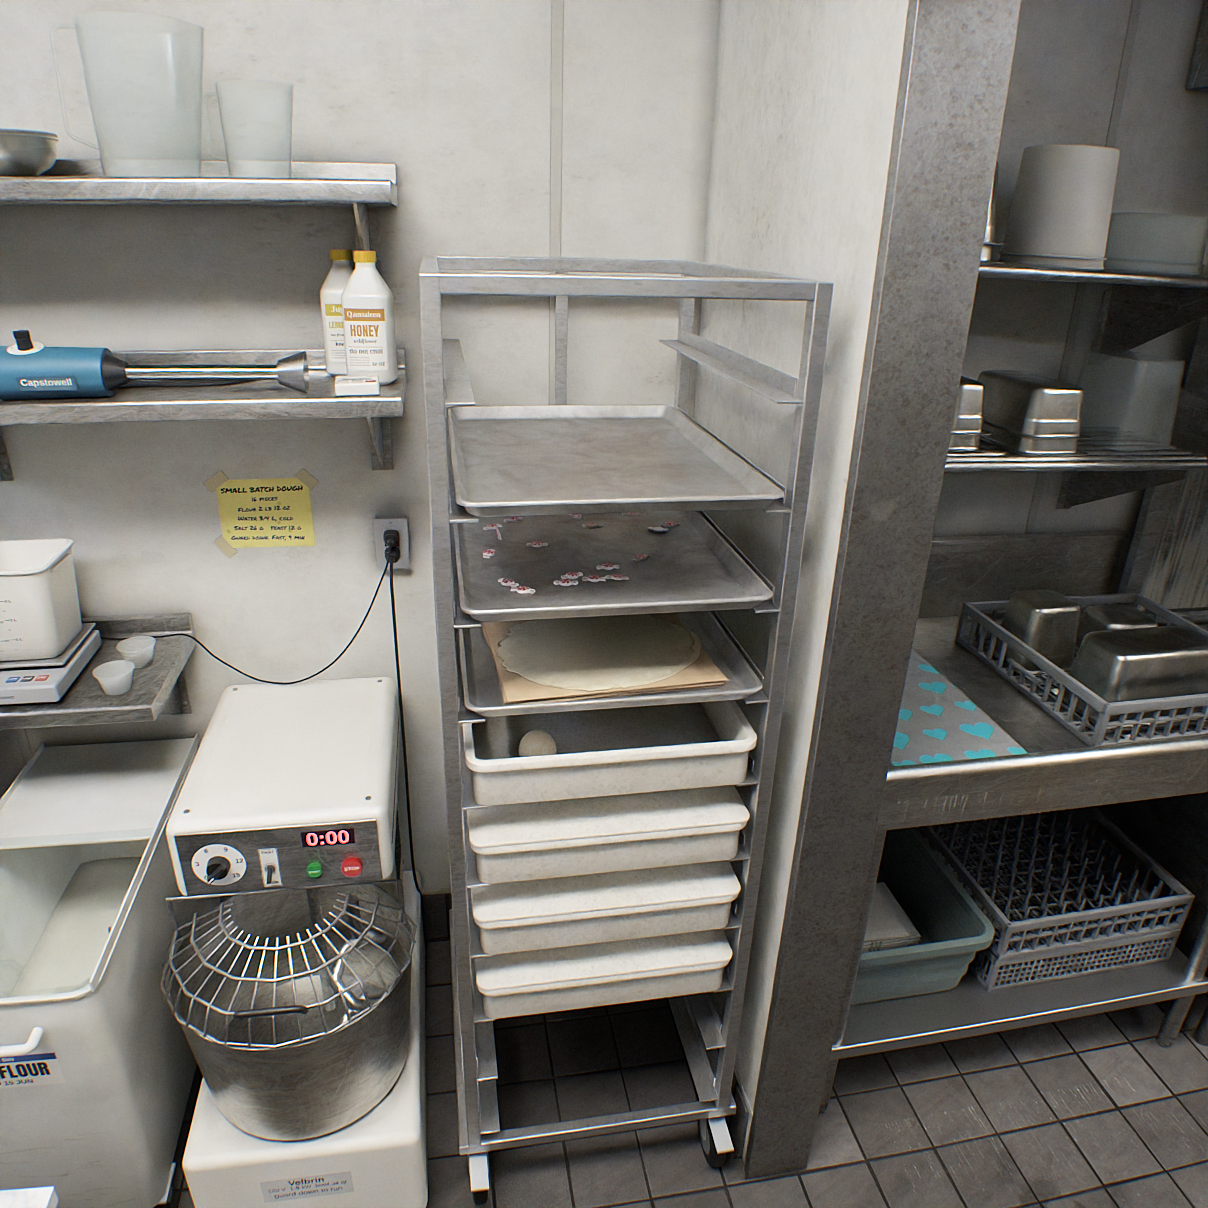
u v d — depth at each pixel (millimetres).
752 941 1700
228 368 1446
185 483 1786
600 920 1464
